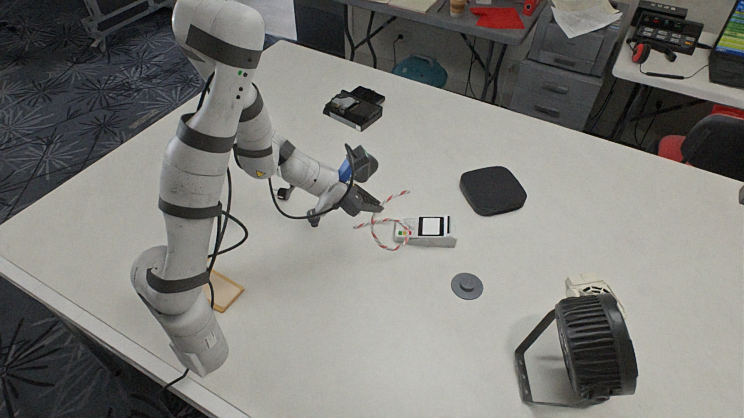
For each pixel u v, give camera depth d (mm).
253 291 1123
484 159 1475
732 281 1171
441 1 2483
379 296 1120
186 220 704
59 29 3749
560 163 1469
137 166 1420
